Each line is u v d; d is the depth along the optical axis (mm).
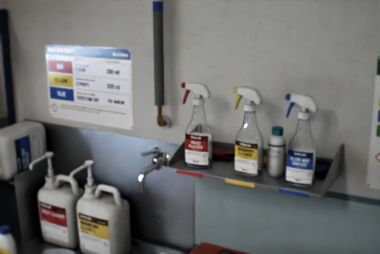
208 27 1741
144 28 1857
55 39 2062
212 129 1832
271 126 1726
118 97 1983
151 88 1906
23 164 2042
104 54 1964
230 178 1588
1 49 2223
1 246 1741
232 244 1913
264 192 1798
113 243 1923
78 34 2002
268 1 1623
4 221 2166
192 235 1982
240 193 1843
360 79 1550
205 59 1777
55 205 2006
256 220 1841
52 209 2020
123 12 1881
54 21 2043
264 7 1634
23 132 2034
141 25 1860
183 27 1784
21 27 2135
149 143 1967
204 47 1767
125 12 1877
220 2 1699
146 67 1894
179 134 1900
